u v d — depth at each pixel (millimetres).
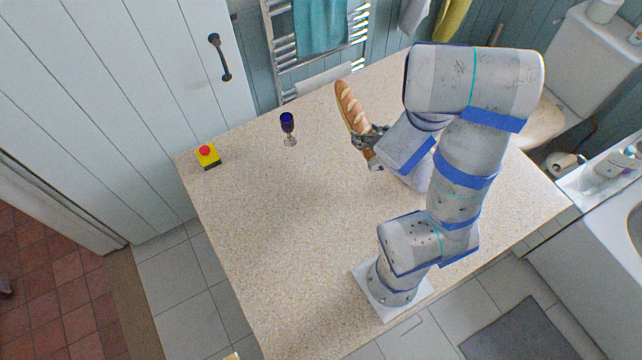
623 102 1792
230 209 1298
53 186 1467
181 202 1902
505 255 1938
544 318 1772
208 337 1792
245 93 1523
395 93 1524
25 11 909
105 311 1864
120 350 1774
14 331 1825
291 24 1533
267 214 1285
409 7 1673
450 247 784
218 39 1240
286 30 1545
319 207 1291
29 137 1188
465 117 537
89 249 1914
